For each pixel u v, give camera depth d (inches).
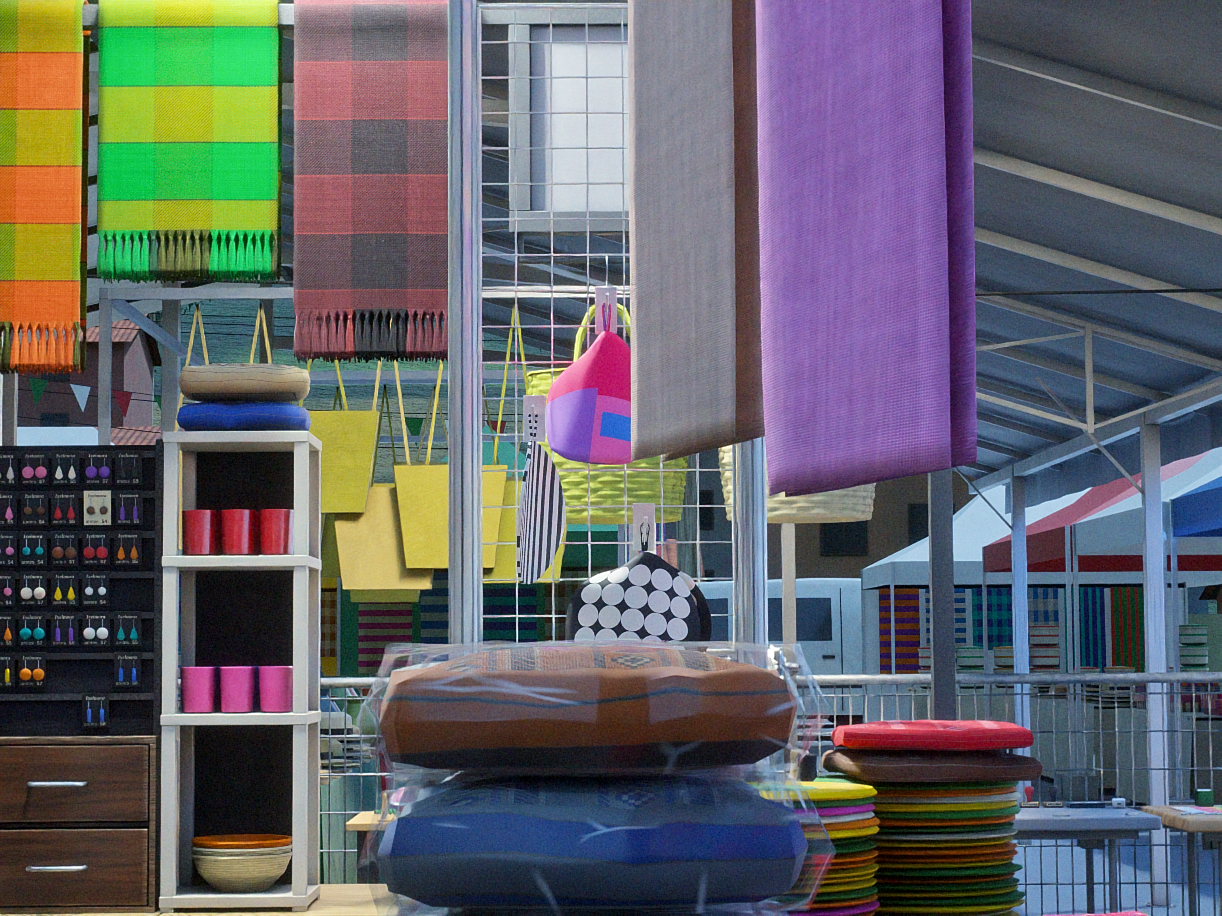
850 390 39.19
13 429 302.86
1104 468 551.34
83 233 177.74
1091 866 297.30
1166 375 437.12
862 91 38.87
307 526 176.46
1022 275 387.07
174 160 175.64
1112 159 301.69
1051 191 328.16
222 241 175.23
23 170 175.48
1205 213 317.31
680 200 47.67
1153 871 460.13
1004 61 269.10
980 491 666.69
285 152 478.01
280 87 178.81
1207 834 279.66
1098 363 446.99
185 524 177.03
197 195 175.42
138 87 176.10
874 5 38.40
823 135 40.52
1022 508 607.17
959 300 36.55
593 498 173.10
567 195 176.93
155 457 178.34
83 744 188.34
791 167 41.75
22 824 175.11
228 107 176.07
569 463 173.59
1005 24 261.68
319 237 175.51
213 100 176.03
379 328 177.72
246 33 176.46
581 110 177.44
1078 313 407.58
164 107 175.96
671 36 48.44
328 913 173.13
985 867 121.64
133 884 174.29
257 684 179.81
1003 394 504.12
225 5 176.51
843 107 39.73
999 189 334.81
